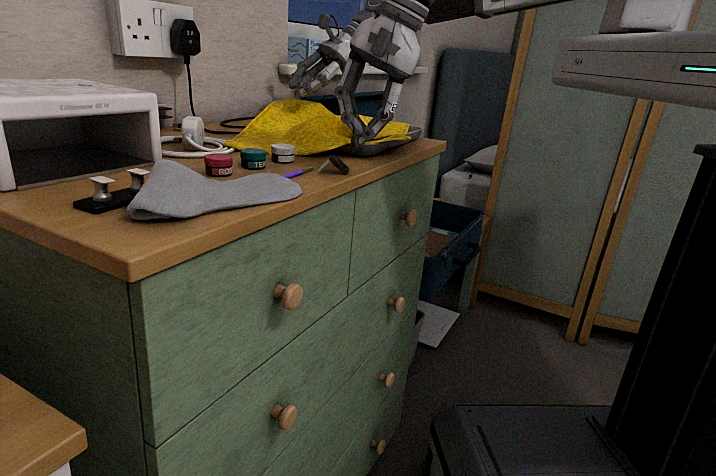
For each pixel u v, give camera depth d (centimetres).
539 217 185.1
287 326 63.2
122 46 76.3
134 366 44.3
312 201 59.6
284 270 59.0
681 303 88.8
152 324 42.3
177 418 48.6
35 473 35.6
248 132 88.3
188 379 48.5
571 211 178.8
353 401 93.1
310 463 82.0
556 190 179.2
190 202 48.2
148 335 42.3
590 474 99.1
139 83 83.6
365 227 77.3
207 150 72.2
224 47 98.3
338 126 86.9
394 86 61.9
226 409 55.7
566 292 188.6
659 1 74.2
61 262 45.2
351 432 96.7
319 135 80.2
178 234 43.4
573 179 175.2
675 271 90.3
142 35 78.3
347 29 97.3
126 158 64.7
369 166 74.4
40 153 63.3
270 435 66.8
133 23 76.4
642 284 177.9
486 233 196.7
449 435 110.8
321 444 84.2
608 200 170.8
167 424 47.5
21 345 55.0
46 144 66.4
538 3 86.5
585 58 81.5
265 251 54.5
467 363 173.5
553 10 163.0
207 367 50.6
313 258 64.7
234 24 99.2
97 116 67.6
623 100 160.6
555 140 174.3
